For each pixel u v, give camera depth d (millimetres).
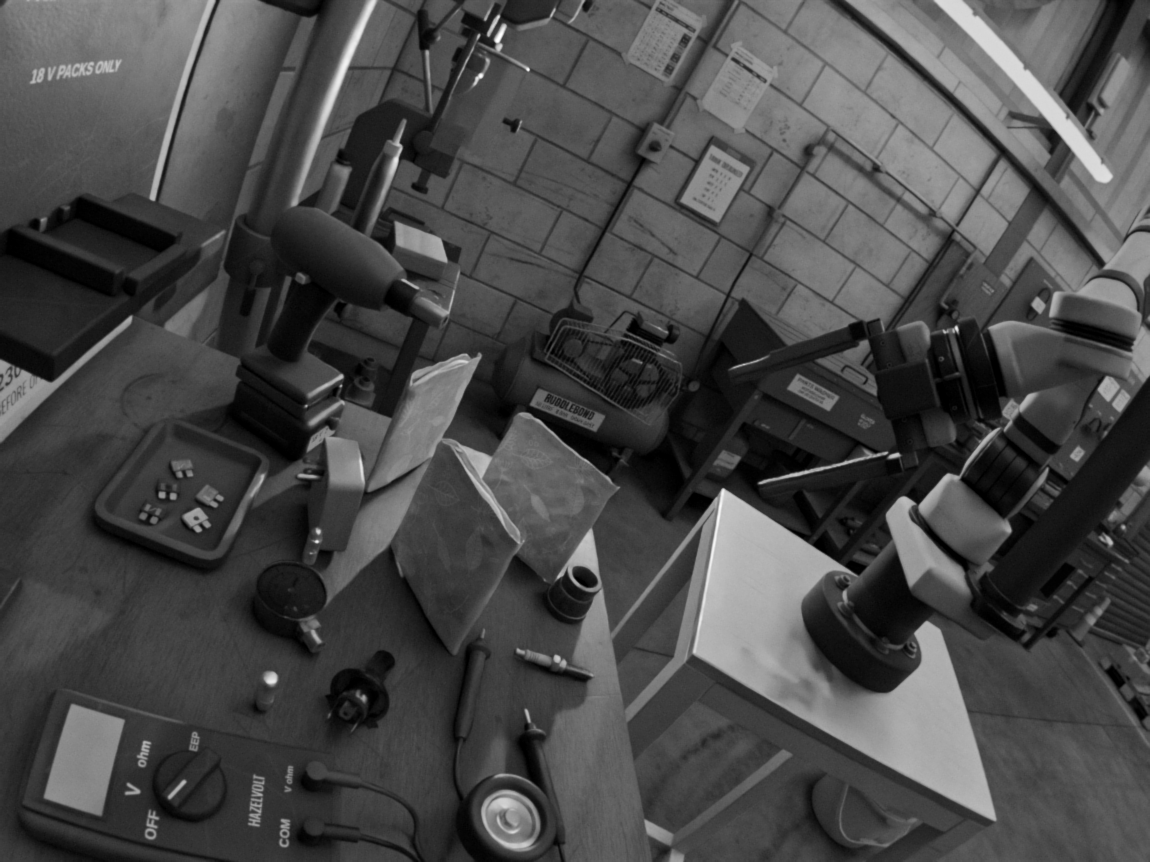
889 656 665
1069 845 1967
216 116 849
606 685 525
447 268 1041
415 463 626
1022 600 543
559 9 751
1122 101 2575
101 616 331
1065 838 2001
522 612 550
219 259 1186
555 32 2118
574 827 393
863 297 2851
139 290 346
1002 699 2822
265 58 924
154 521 407
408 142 1342
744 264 2648
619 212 2525
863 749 573
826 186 2551
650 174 2451
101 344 511
